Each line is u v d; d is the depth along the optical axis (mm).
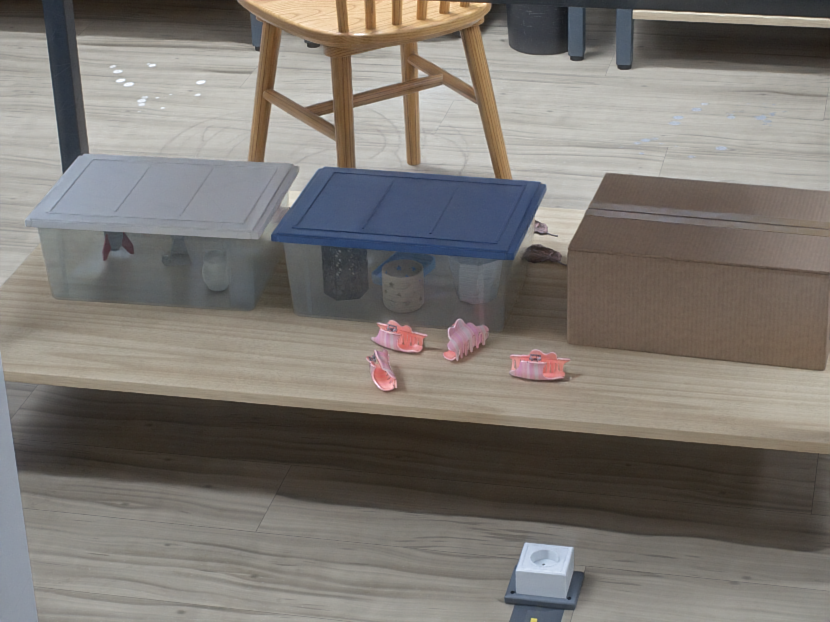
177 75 4811
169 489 3228
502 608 2923
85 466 3297
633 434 2926
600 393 3004
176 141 4462
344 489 3212
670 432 2911
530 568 2916
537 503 3159
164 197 3299
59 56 3612
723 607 2908
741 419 2926
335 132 3781
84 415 3439
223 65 4859
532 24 4814
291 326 3218
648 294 3062
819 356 3030
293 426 3385
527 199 3247
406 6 3822
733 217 3136
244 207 3255
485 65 3888
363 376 3071
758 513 3115
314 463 3282
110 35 5066
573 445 3304
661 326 3079
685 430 2905
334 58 3739
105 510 3181
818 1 2596
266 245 3478
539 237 3470
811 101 4545
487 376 3059
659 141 4376
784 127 4421
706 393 2994
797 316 3011
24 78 4826
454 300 3278
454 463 3268
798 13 2609
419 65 4101
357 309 3262
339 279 3265
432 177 3333
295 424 3391
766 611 2896
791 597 2923
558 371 3049
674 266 3029
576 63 4795
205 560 3052
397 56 4874
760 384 3012
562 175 4237
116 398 3486
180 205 3270
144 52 4953
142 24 5129
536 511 3139
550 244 3445
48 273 3411
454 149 4374
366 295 3303
